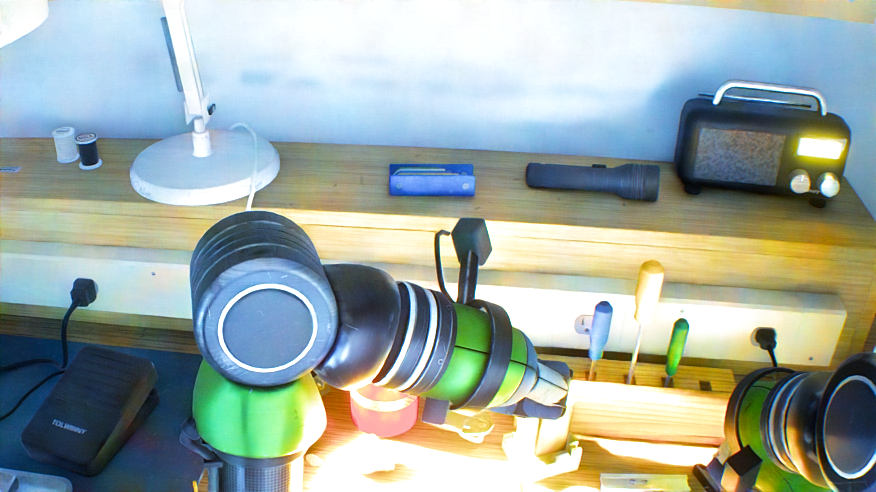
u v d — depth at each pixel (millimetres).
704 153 954
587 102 1072
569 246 975
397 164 1066
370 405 966
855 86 944
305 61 1151
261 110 1209
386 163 1135
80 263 1134
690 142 958
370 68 1132
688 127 953
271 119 1213
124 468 979
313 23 1119
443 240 1017
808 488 432
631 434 931
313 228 1056
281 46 1149
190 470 967
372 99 1156
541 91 1083
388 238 1036
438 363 447
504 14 1042
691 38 985
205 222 1093
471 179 1025
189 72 1053
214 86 1208
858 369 344
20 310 1265
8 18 499
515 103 1102
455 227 510
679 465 889
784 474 440
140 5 1168
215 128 1244
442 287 493
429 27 1079
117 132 1291
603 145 1097
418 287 462
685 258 939
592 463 911
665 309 940
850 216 921
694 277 948
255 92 1196
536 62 1064
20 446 1024
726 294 929
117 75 1238
